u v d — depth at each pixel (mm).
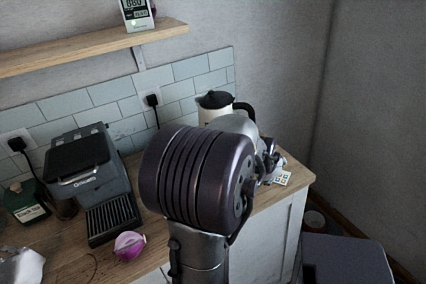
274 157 396
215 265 227
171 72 892
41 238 700
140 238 615
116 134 912
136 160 937
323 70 1289
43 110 756
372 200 1305
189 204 182
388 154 1127
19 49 642
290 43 1094
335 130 1366
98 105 828
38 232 718
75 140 605
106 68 789
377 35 985
